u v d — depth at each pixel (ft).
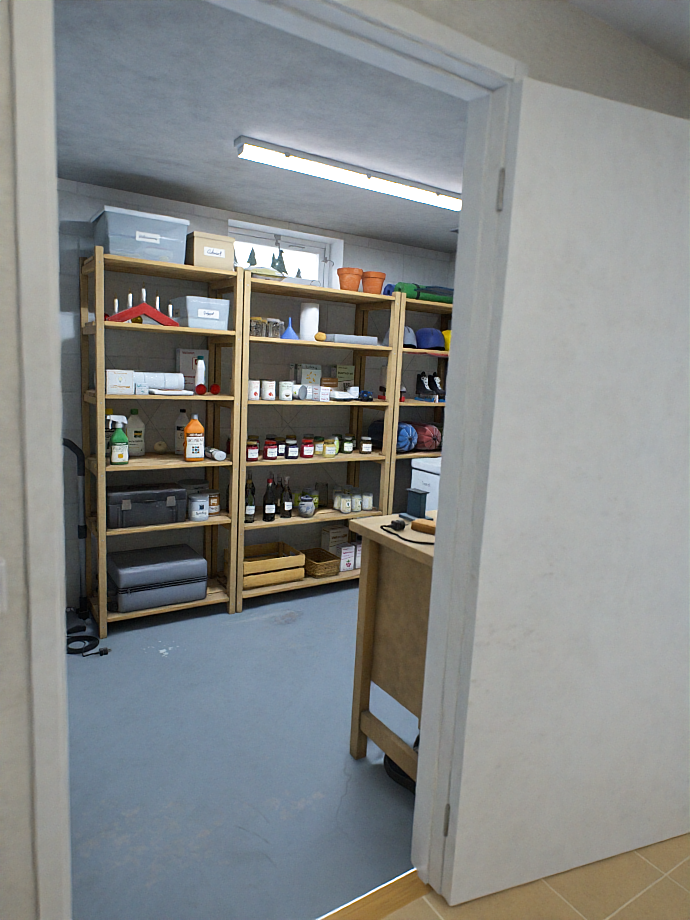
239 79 6.016
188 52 5.536
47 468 3.042
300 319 11.650
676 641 5.651
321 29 3.682
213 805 6.266
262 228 11.983
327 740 7.450
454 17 3.984
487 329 4.584
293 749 7.242
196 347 11.370
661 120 4.645
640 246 4.768
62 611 3.363
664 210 4.794
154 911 5.034
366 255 13.068
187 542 11.878
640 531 5.263
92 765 6.782
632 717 5.607
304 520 11.562
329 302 12.757
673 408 5.167
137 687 8.426
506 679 4.999
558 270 4.536
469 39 4.030
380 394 13.848
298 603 11.672
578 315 4.666
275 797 6.427
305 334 11.584
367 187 8.756
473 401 4.734
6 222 2.819
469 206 4.689
